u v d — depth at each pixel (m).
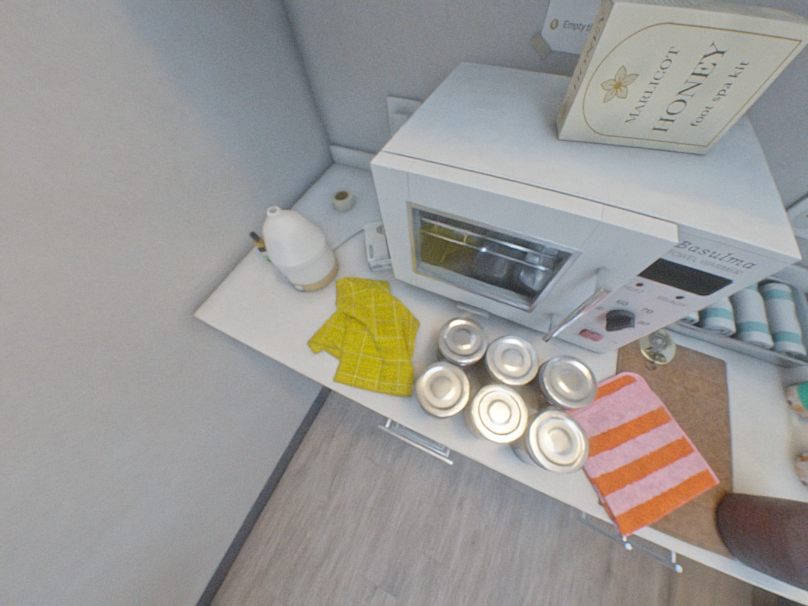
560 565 0.947
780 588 0.281
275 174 0.582
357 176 0.702
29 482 0.347
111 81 0.299
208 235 0.494
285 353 0.467
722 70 0.188
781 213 0.206
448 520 1.036
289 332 0.486
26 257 0.286
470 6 0.363
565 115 0.249
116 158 0.333
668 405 0.392
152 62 0.328
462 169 0.251
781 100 0.303
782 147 0.338
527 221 0.241
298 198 0.673
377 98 0.542
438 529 1.023
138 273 0.408
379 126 0.597
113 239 0.362
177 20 0.332
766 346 0.396
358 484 1.110
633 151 0.252
